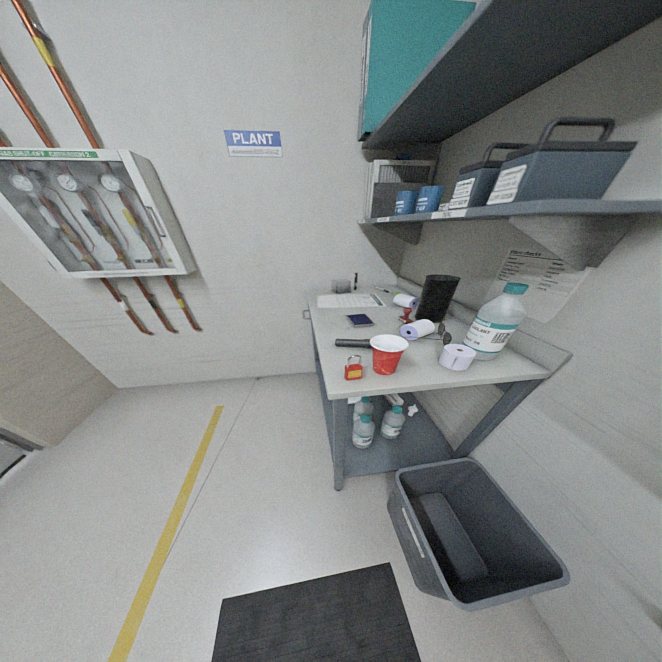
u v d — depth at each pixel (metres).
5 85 0.667
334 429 0.573
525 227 0.367
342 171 0.910
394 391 0.480
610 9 0.307
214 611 0.648
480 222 0.674
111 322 1.226
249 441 1.163
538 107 0.488
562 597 0.564
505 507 0.624
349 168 0.906
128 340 1.318
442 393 0.978
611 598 0.464
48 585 0.701
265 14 0.643
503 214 0.313
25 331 1.086
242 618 0.633
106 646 0.597
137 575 0.718
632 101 0.358
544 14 0.313
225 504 0.899
